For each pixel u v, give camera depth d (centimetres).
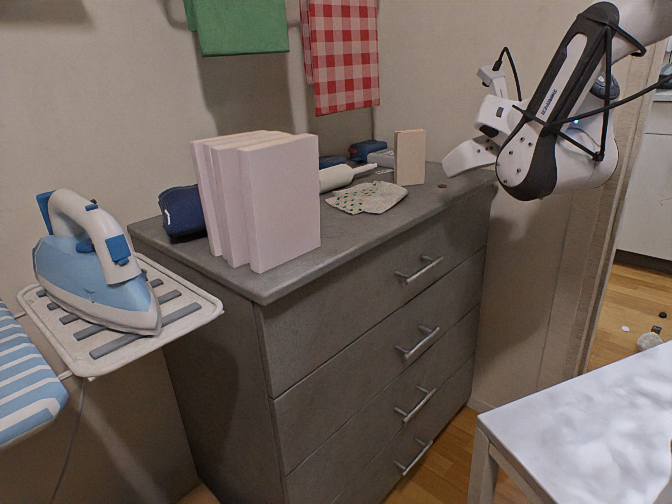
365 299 81.8
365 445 97.0
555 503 44.3
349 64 100.8
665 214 212.4
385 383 96.4
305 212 68.0
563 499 44.3
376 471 104.6
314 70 93.8
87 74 77.0
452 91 115.7
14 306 78.0
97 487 99.5
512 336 129.3
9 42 68.1
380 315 87.3
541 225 111.7
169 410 108.8
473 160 76.2
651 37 50.3
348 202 90.1
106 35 77.6
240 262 67.9
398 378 100.5
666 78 48.4
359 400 89.9
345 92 102.2
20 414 39.0
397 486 125.0
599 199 99.2
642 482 45.5
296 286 63.8
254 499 93.6
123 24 79.2
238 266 67.9
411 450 117.4
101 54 77.8
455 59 112.1
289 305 66.7
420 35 116.4
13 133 71.4
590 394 57.1
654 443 49.8
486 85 78.3
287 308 66.5
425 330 100.0
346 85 101.8
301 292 68.0
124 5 78.5
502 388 138.6
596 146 61.1
